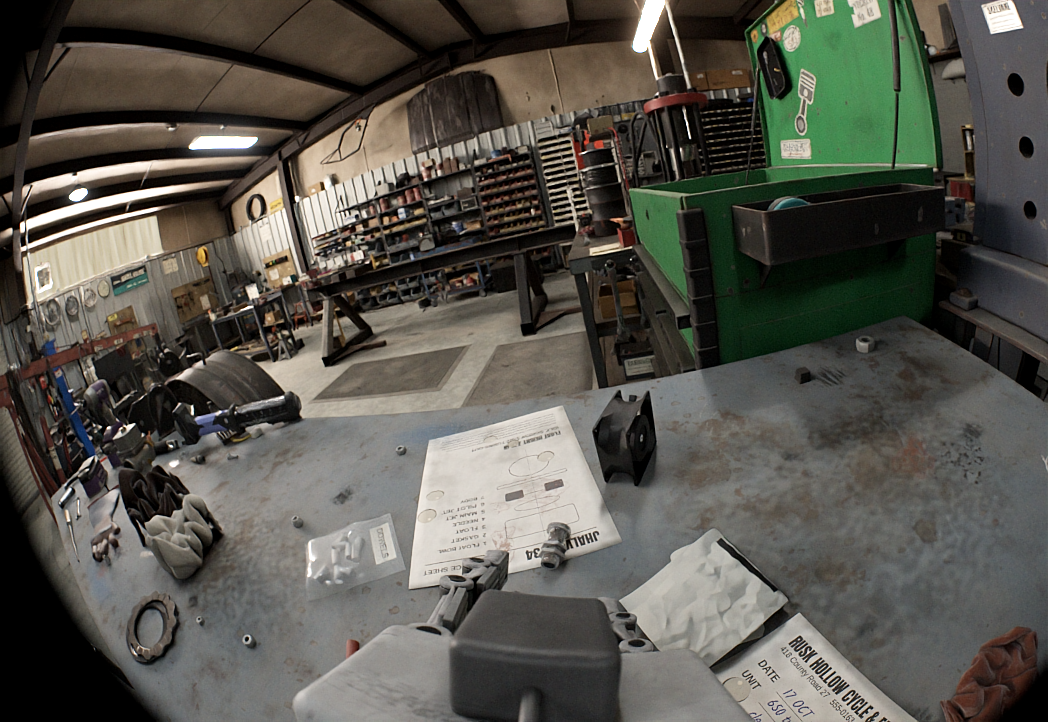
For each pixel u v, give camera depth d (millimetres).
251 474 450
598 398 566
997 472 178
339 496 405
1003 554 102
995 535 125
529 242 3715
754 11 4535
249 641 145
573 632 54
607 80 5486
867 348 473
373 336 4530
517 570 285
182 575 182
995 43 240
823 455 329
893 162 530
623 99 5575
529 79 5520
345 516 368
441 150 5756
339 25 3294
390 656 52
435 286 5335
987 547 122
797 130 1054
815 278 567
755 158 5266
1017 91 254
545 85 5548
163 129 2607
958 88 2087
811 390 443
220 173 5111
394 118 5731
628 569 270
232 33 2166
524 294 3505
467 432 537
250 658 129
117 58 964
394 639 61
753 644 167
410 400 2599
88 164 1516
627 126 5522
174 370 2545
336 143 5856
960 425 263
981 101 359
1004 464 178
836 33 683
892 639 113
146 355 3450
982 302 413
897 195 404
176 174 3921
